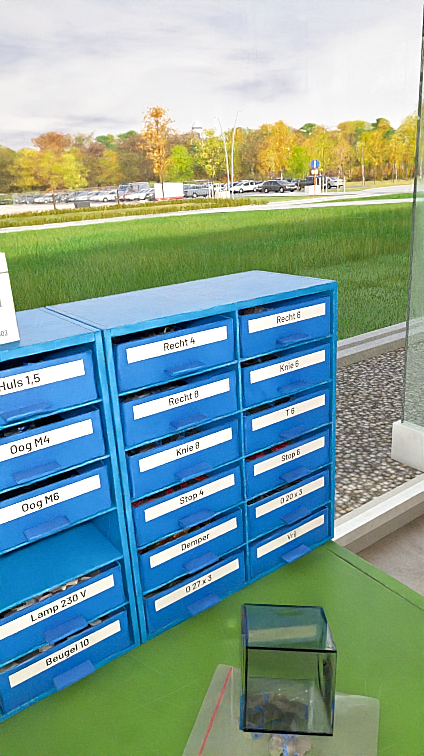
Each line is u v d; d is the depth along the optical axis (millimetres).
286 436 664
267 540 708
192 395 585
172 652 612
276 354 778
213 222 23009
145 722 534
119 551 588
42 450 503
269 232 16062
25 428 587
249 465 658
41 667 556
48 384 492
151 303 610
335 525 2560
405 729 511
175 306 587
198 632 637
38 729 534
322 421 716
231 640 623
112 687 574
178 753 503
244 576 699
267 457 673
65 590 552
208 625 646
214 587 672
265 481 681
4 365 610
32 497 508
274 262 11318
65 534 623
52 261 12825
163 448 580
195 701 552
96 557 580
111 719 539
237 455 644
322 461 734
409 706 533
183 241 15749
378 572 714
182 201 38362
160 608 629
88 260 12378
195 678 578
